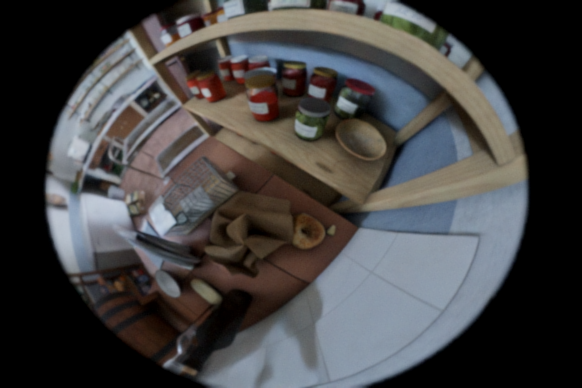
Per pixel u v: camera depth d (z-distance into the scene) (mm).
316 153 331
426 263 83
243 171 362
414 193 144
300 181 666
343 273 220
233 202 308
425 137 237
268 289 279
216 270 291
